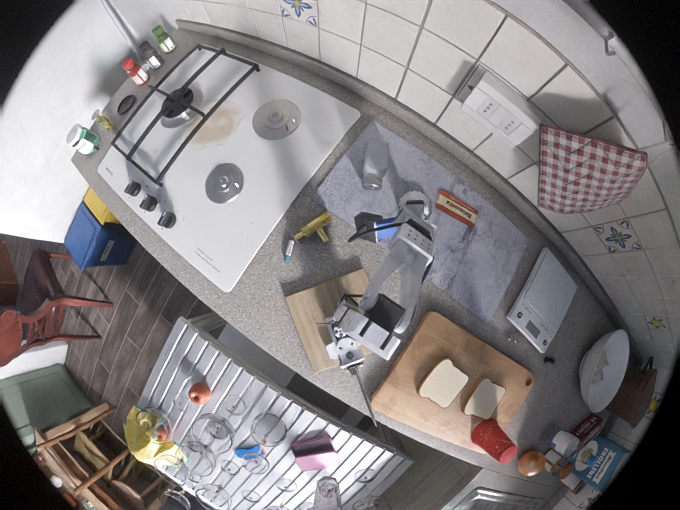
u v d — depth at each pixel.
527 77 0.240
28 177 0.612
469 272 0.490
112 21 0.538
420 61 0.347
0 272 1.126
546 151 0.279
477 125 0.396
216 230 0.494
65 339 1.034
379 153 0.460
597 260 0.403
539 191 0.342
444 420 0.449
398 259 0.277
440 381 0.445
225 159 0.507
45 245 1.401
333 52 0.439
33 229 0.761
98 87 0.742
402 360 0.461
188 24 0.520
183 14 0.482
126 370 1.330
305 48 0.467
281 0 0.345
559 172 0.281
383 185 0.504
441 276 0.489
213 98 0.521
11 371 0.683
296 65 0.534
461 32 0.247
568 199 0.300
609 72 0.129
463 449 0.458
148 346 1.348
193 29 0.541
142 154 0.510
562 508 0.335
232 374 0.618
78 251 0.996
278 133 0.508
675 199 0.132
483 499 0.441
